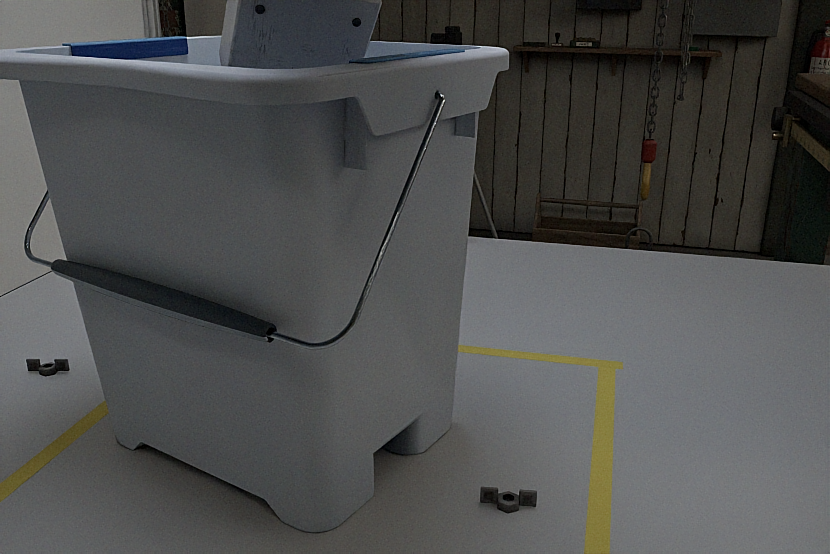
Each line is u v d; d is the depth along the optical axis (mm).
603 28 3565
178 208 508
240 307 511
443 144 571
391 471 646
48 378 795
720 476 639
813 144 1371
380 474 642
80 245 592
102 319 615
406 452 666
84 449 673
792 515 591
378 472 644
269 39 506
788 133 1569
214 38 725
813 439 692
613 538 567
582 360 841
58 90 533
